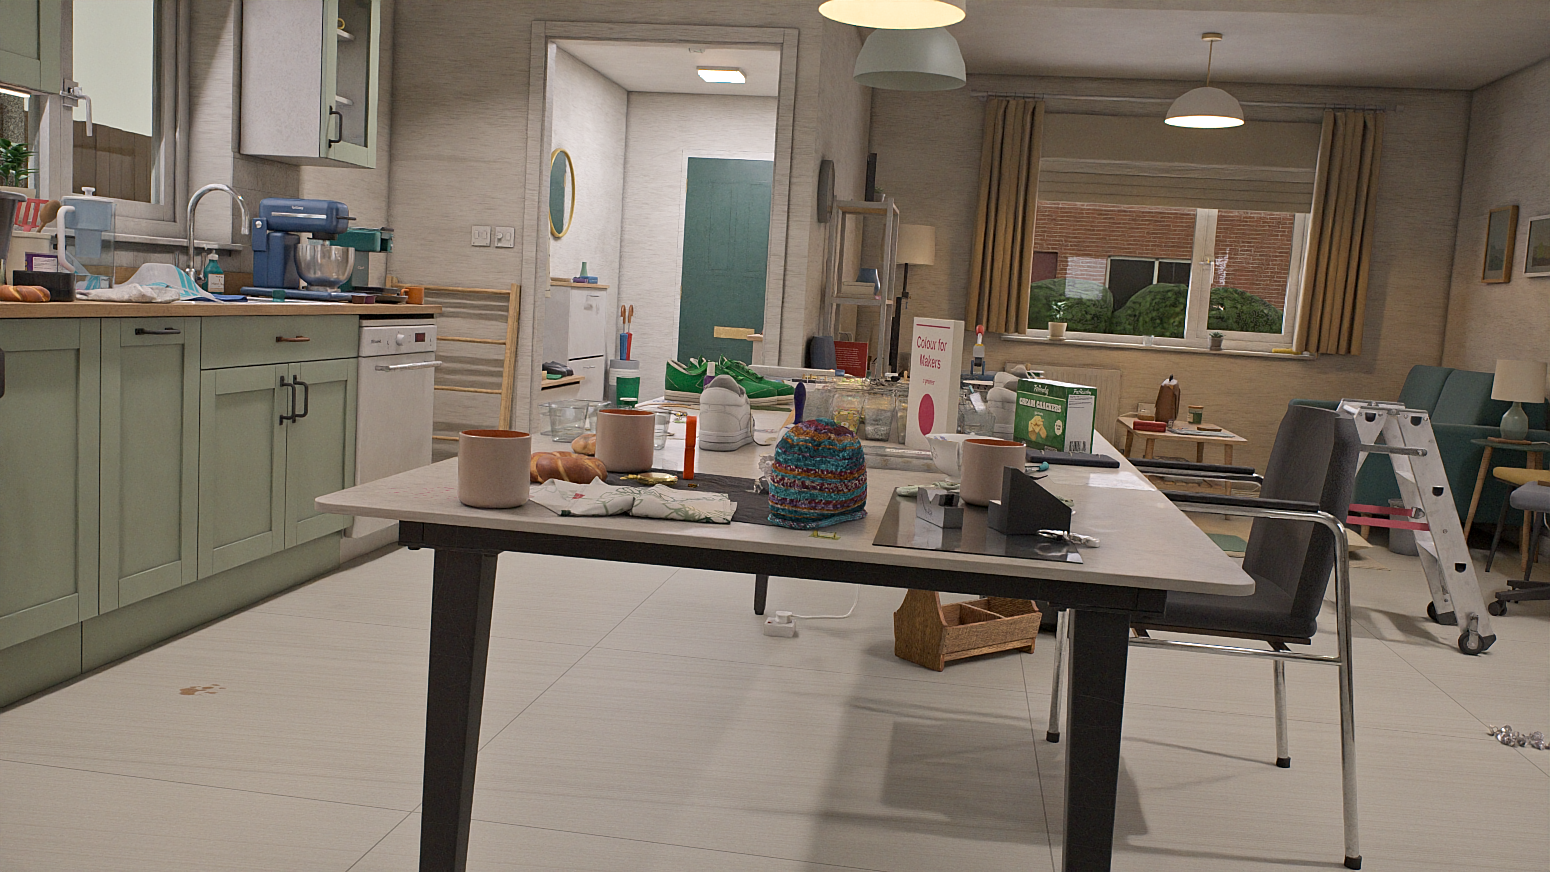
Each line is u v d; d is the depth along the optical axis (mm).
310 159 4608
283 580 4009
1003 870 2330
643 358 9617
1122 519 1610
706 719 3055
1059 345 7967
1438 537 4159
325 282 4390
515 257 5660
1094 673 1384
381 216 5669
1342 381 7729
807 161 5423
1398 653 4089
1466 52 6486
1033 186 7719
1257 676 3721
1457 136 7504
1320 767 2981
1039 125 7655
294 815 2380
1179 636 4137
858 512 1492
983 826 2523
